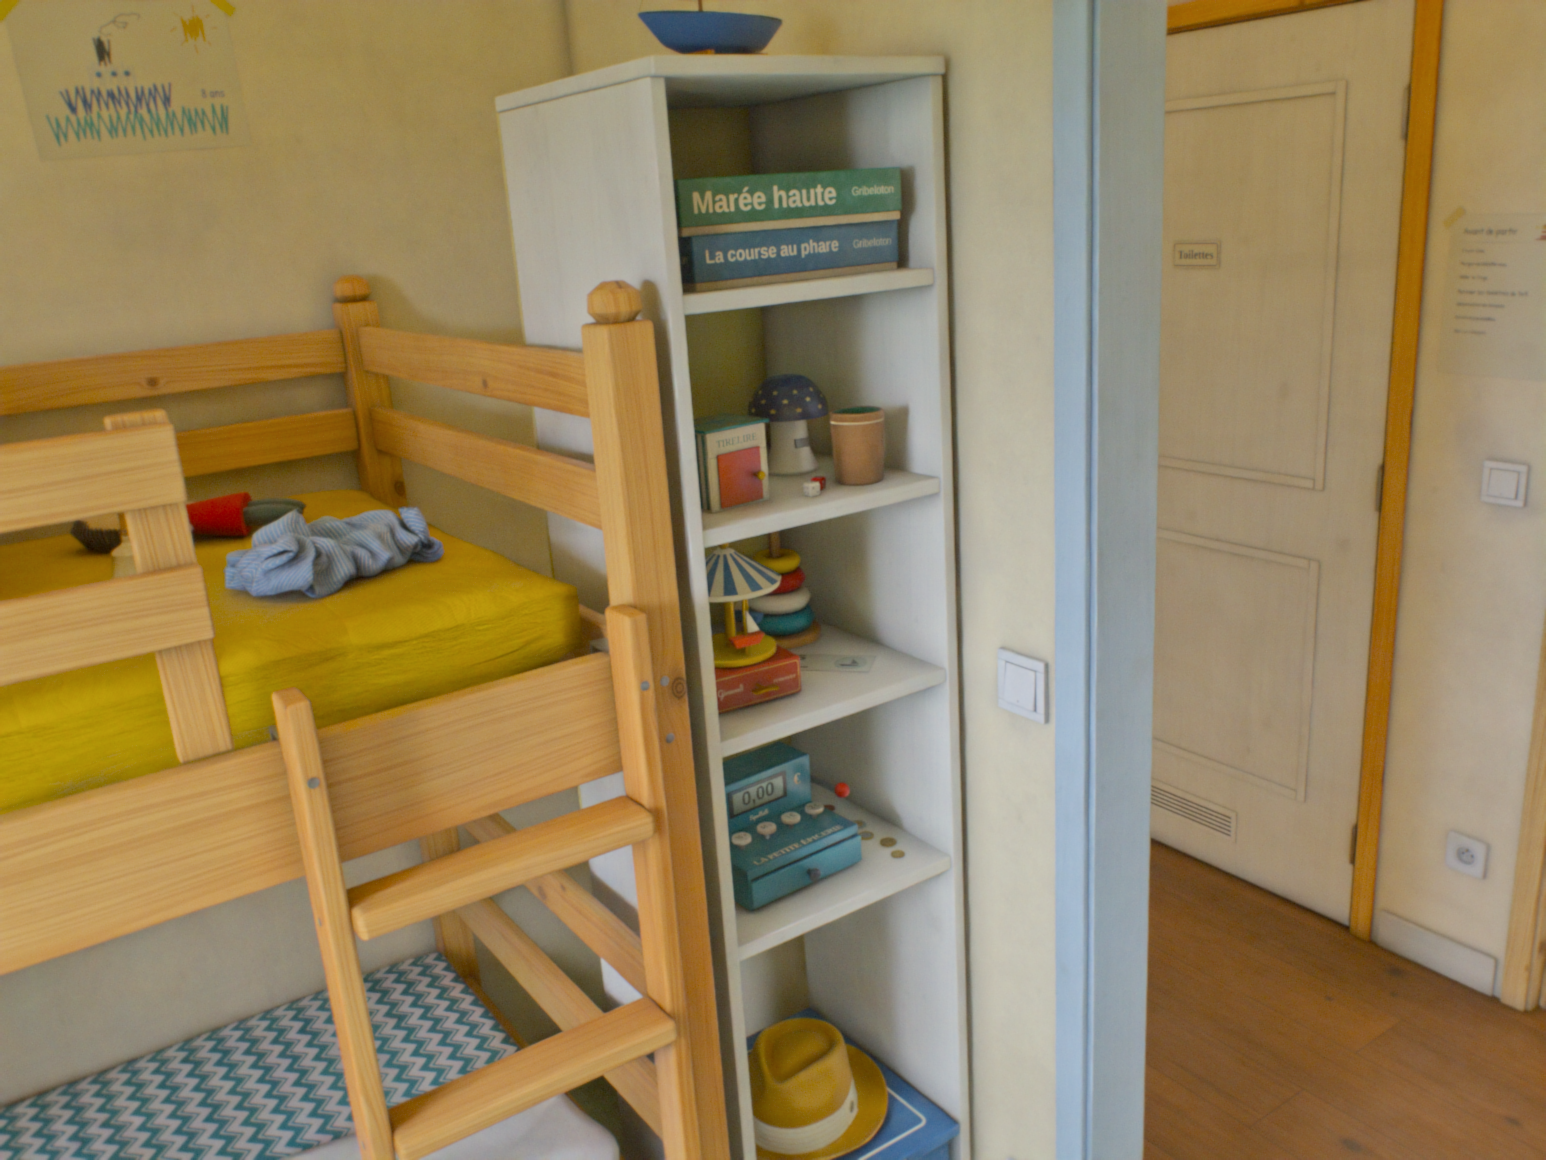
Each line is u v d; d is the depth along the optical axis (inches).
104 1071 81.52
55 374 73.41
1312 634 113.43
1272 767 120.38
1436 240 97.11
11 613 42.56
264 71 78.29
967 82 58.69
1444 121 94.70
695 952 61.24
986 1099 75.00
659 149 51.85
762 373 75.08
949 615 66.43
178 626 45.63
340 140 81.60
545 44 87.82
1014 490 61.98
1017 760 66.13
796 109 67.41
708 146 70.07
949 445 64.02
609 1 83.12
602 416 53.78
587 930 70.85
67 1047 83.44
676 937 58.20
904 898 75.18
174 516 45.64
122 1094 78.66
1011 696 64.65
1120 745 62.20
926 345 63.01
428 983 88.64
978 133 58.82
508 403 91.63
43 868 44.65
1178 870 129.31
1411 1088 96.66
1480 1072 97.81
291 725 46.26
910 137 60.72
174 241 77.41
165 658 46.44
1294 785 118.76
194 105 76.48
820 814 70.93
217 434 79.01
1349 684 111.66
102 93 73.69
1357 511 107.45
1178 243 116.17
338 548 57.51
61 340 75.11
